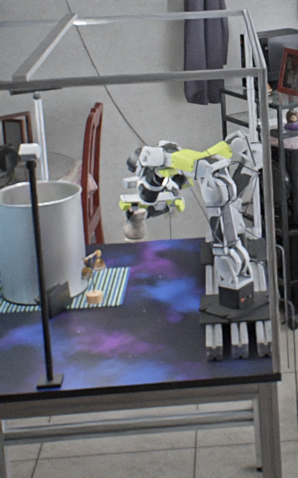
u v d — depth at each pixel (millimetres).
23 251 3395
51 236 3398
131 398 2924
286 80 5305
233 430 4408
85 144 5309
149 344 3124
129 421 4040
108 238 5881
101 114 5643
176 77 2751
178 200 3483
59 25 3516
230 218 3207
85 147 5311
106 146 5784
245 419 4072
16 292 3434
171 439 4364
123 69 5710
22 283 3419
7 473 4048
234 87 5540
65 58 5684
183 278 3598
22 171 5295
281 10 5693
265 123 2788
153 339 3155
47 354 2896
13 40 5653
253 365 2966
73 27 5656
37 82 2726
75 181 5251
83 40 5671
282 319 5422
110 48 5686
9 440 4018
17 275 3419
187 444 4322
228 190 3158
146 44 5691
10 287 3445
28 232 3381
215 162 3184
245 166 3619
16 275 3421
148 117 5766
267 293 3317
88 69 5701
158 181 3284
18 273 3416
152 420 4039
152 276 3628
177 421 4044
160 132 5785
